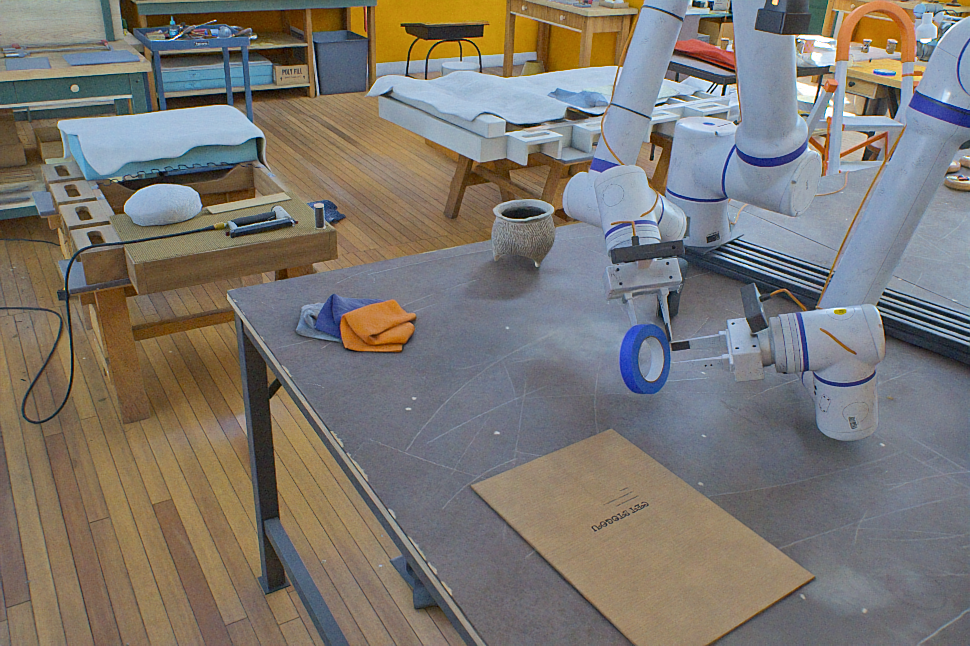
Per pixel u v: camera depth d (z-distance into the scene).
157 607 2.227
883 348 1.371
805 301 1.977
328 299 1.805
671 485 1.364
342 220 4.702
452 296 1.947
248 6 6.539
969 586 1.199
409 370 1.653
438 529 1.258
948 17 4.872
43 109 6.208
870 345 1.370
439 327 1.813
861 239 1.466
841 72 4.174
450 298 1.938
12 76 3.852
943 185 2.835
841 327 1.382
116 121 3.537
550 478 1.367
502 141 3.906
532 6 6.553
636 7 6.189
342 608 2.249
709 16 9.202
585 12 5.979
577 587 1.160
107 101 6.366
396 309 1.839
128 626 2.168
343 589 2.308
